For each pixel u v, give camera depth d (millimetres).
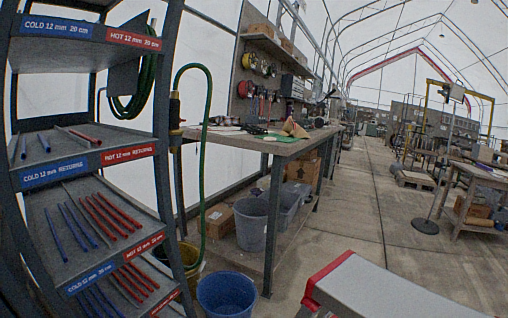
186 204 1720
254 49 1627
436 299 242
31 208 257
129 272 461
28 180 126
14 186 101
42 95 451
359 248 1600
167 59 357
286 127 1102
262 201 1302
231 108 1530
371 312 235
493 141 8542
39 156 162
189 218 1686
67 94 595
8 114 282
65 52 227
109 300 326
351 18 5801
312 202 1973
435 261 1378
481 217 1695
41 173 149
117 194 514
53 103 525
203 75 1612
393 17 6524
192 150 1699
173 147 467
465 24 6027
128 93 456
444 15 6761
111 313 295
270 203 888
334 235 1781
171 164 1482
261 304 976
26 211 245
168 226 450
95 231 322
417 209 2460
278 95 2123
